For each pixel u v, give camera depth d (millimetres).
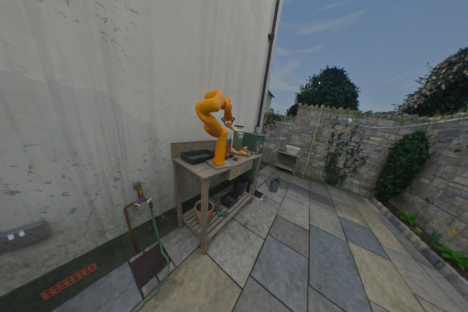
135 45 634
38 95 423
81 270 663
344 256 1258
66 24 432
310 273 1052
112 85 603
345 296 902
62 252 581
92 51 510
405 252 1392
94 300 663
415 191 2087
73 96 500
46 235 503
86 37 484
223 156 1040
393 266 1194
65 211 562
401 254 1355
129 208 837
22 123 409
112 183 714
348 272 1093
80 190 595
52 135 476
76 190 581
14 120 393
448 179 1629
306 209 2050
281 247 1286
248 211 1790
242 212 1749
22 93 394
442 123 1915
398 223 1870
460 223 1368
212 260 1052
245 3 1269
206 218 953
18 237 438
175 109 957
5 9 331
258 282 943
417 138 1998
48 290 559
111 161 685
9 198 419
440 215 1605
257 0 1428
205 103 685
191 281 870
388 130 2481
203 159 1053
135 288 761
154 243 1083
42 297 546
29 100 409
